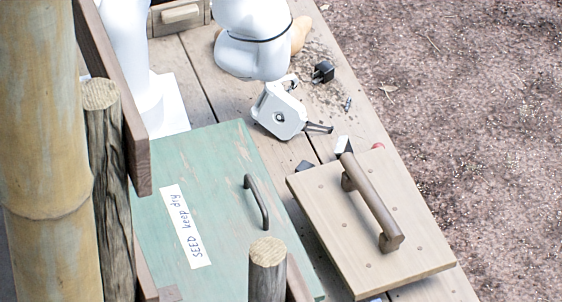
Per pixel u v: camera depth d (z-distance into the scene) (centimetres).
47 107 147.8
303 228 260.9
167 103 279.0
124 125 198.7
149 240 238.9
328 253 249.2
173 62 287.7
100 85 194.5
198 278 234.0
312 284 233.5
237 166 249.6
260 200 239.8
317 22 295.7
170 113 277.3
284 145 273.8
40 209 157.5
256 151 251.9
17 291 171.8
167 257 236.7
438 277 254.1
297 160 271.4
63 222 159.6
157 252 237.3
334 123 277.6
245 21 249.9
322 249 257.8
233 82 284.3
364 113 279.4
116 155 199.0
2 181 157.2
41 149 151.4
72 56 147.1
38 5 138.9
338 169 260.5
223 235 239.8
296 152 272.7
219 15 251.7
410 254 248.3
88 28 208.9
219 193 245.6
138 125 196.3
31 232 160.5
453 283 253.3
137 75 263.7
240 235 239.8
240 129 255.2
